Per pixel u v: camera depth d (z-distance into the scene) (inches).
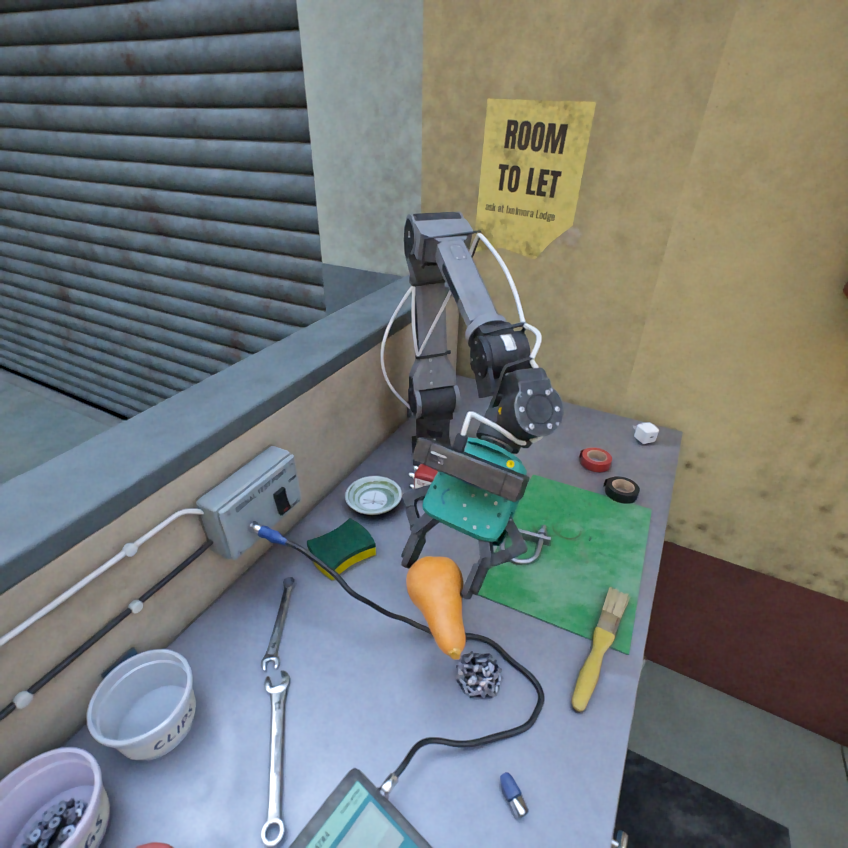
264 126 50.34
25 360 110.05
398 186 43.04
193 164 58.03
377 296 39.89
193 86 52.21
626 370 41.21
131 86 56.36
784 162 30.11
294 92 46.92
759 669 49.47
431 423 35.05
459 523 21.85
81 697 21.01
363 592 27.17
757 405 37.53
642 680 54.35
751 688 51.15
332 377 31.00
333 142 43.97
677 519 45.71
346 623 25.52
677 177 33.01
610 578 27.89
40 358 105.37
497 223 40.40
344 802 16.83
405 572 28.35
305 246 55.36
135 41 53.50
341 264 50.19
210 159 55.99
